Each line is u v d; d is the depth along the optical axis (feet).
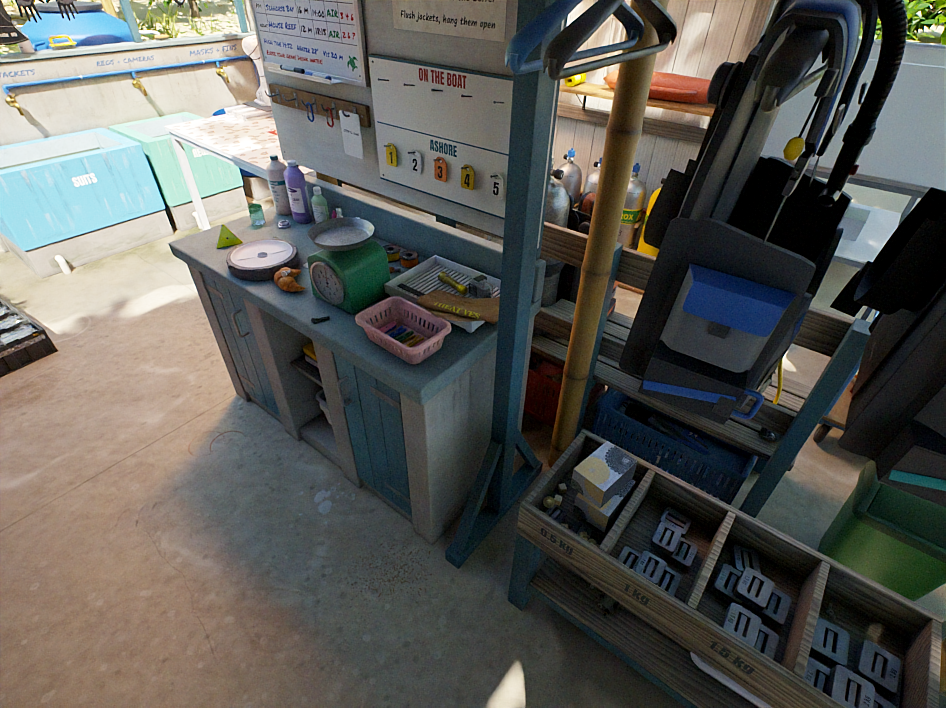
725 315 2.434
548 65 2.463
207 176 12.661
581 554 4.234
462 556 5.819
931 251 2.251
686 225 2.475
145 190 11.685
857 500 5.227
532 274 4.281
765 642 3.872
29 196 10.083
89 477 6.814
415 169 5.437
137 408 7.848
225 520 6.339
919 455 2.221
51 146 11.408
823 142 2.820
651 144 10.153
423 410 4.637
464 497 6.286
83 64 11.477
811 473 7.086
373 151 5.881
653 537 4.448
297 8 5.462
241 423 7.639
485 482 5.546
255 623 5.377
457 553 5.796
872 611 4.037
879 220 12.241
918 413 2.275
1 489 6.640
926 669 3.501
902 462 2.275
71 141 11.653
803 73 1.946
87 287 10.596
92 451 7.165
